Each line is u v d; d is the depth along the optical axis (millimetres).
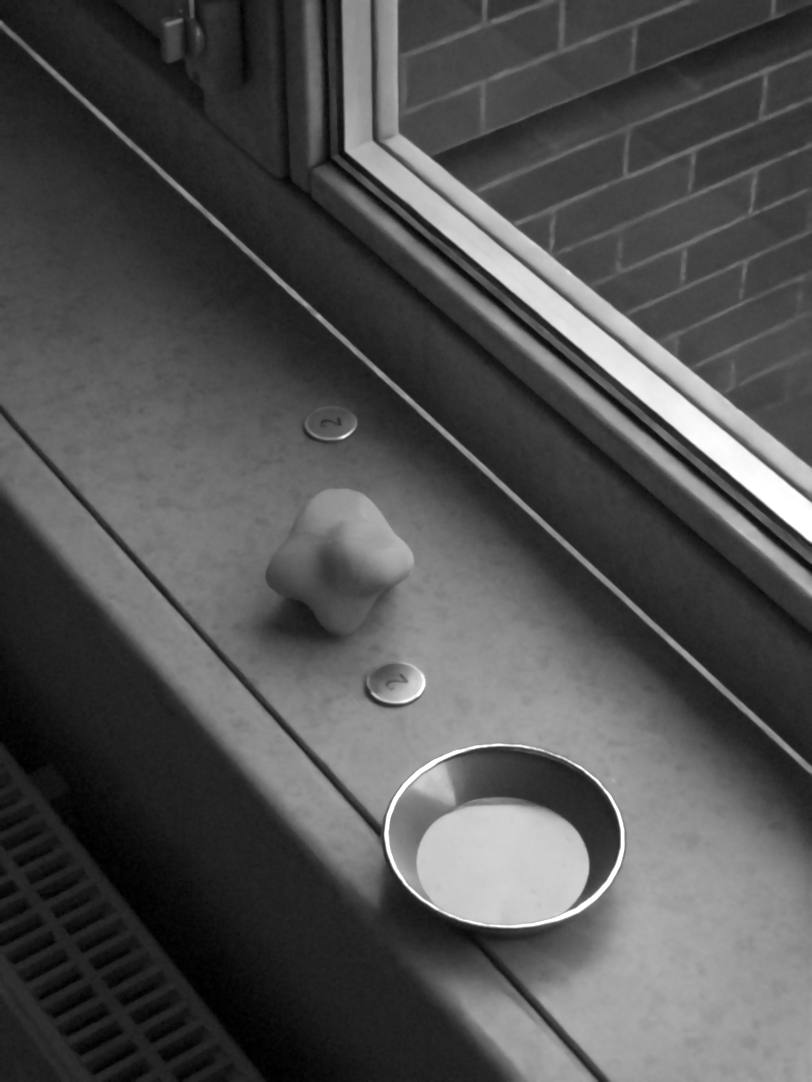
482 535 1125
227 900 1201
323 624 1068
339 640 1077
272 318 1239
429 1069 1062
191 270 1268
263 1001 1217
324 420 1179
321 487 1148
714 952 955
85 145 1349
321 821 1003
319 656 1070
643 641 1076
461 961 952
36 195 1315
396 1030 1077
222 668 1066
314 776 1021
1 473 1156
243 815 1132
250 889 1165
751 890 977
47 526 1130
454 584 1102
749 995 941
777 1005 937
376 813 1006
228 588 1100
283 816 1007
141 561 1114
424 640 1077
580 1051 924
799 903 972
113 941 1185
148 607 1092
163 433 1176
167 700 1061
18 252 1279
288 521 1132
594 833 986
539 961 952
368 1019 1101
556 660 1068
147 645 1075
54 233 1291
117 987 1166
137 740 1219
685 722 1042
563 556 1115
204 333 1231
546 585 1101
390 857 961
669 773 1021
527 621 1085
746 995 941
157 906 1303
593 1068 920
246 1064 1135
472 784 1005
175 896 1269
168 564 1111
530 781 1004
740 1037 927
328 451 1167
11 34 1476
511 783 1006
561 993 942
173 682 1060
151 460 1162
